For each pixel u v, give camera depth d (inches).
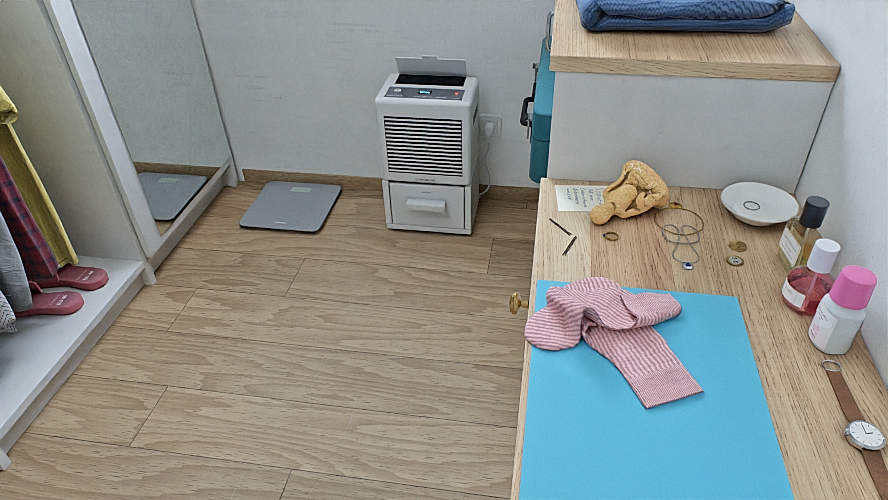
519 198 93.53
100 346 72.71
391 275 81.20
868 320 29.95
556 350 29.89
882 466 24.68
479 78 83.59
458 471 58.86
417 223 86.99
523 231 87.84
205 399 66.28
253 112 92.43
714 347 29.86
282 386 67.37
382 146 80.43
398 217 86.90
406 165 81.52
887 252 28.79
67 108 66.34
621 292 32.50
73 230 77.24
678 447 25.67
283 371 69.01
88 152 69.46
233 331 74.03
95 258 79.20
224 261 84.39
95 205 74.11
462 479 58.20
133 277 76.97
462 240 86.60
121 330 74.66
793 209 37.10
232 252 85.88
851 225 32.35
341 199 95.39
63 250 68.49
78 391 67.58
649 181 37.75
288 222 89.41
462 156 79.40
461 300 77.16
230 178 98.26
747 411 26.96
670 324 31.12
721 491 24.12
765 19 38.00
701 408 27.15
